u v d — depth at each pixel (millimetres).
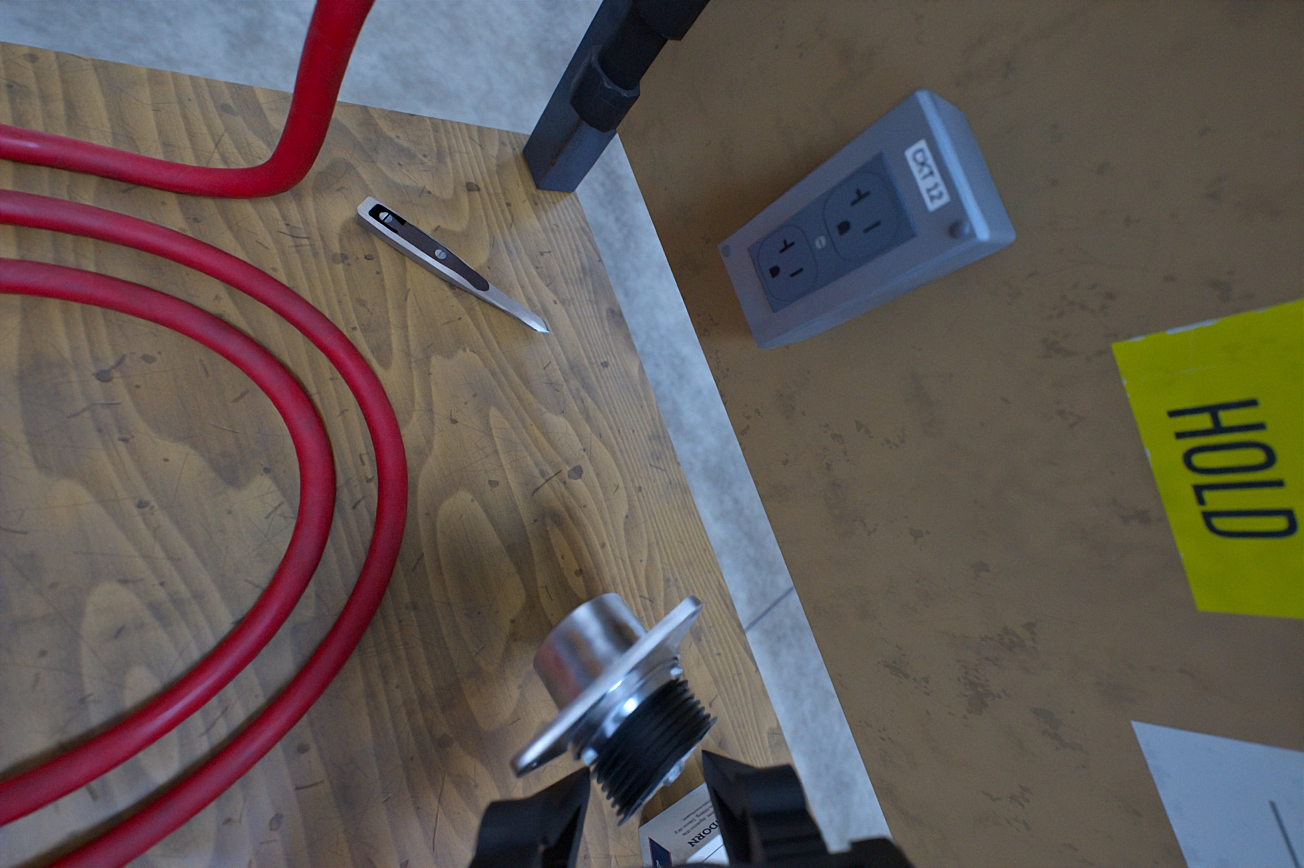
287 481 252
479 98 1464
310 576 239
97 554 206
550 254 400
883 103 217
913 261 177
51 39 889
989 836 266
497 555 307
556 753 183
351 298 296
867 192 181
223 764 201
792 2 235
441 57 1420
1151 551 187
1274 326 152
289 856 216
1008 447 214
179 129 266
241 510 238
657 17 234
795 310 217
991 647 240
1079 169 176
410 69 1343
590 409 382
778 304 221
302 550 236
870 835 1620
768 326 230
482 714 277
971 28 188
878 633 286
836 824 1540
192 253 243
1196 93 152
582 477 361
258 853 210
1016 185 190
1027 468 210
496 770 274
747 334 303
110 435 217
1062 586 212
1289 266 147
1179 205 161
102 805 189
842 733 1673
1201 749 190
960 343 218
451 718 268
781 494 314
